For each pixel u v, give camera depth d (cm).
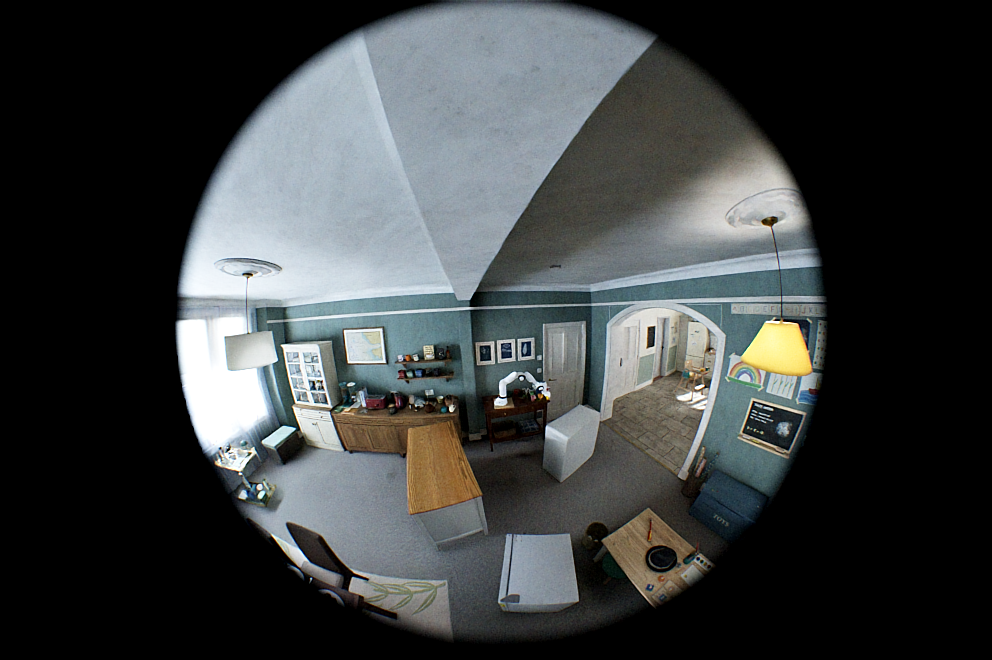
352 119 17.2
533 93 8.0
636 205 57.4
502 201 26.6
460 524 97.3
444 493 102.8
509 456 238.3
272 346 72.1
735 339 91.4
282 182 21.8
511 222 34.6
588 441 200.2
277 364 175.1
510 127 12.1
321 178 29.6
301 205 35.7
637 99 14.8
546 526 115.9
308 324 216.2
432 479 116.2
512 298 300.3
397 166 36.7
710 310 120.3
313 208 40.6
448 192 22.8
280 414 161.7
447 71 5.5
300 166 21.2
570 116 10.1
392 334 257.5
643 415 281.0
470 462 225.5
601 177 45.1
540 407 265.8
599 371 318.7
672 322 427.9
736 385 84.7
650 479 137.7
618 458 194.3
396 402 236.5
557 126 11.5
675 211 53.0
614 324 283.9
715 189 29.3
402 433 216.9
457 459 144.8
